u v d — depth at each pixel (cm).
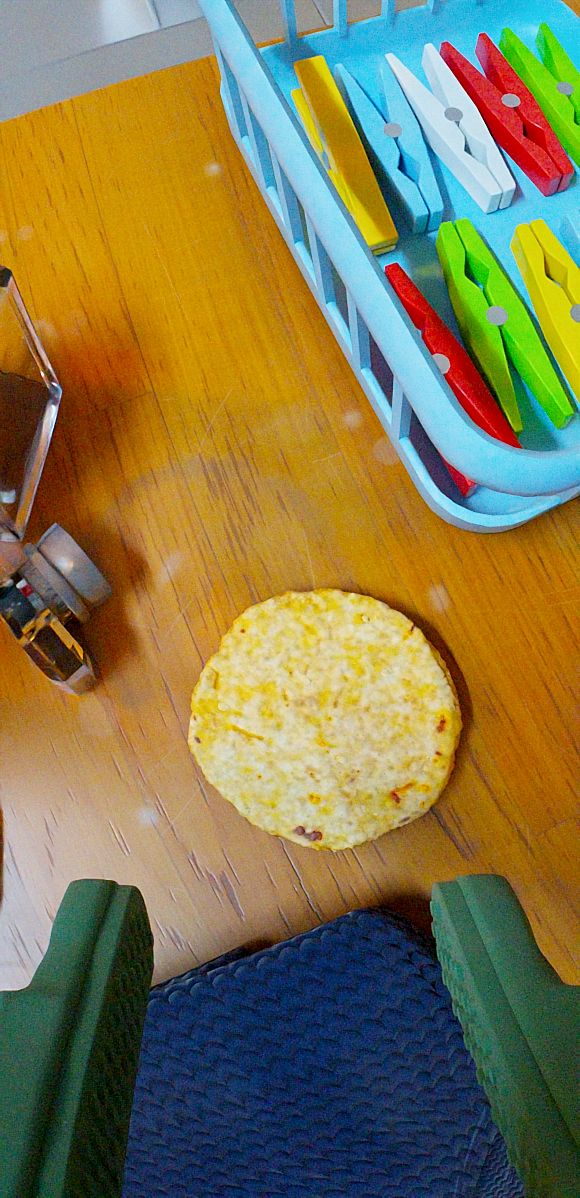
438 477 25.5
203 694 20.7
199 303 27.1
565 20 33.8
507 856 21.1
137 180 28.8
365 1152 13.8
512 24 34.7
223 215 28.8
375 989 16.7
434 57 31.8
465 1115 15.2
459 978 9.4
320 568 24.0
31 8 72.2
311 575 23.9
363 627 22.4
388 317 18.5
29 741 20.0
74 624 21.8
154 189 28.8
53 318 25.9
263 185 27.0
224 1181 12.4
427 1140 14.5
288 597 22.5
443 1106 15.2
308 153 19.9
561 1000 8.3
